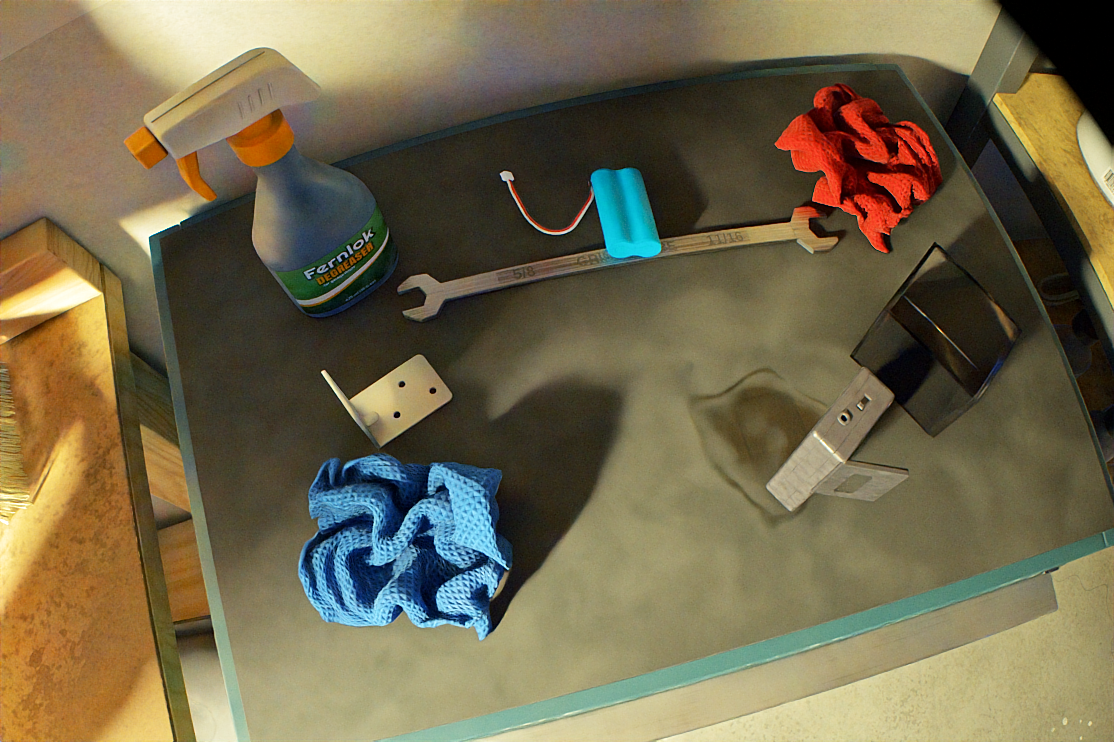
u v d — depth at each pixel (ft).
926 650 1.529
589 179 1.581
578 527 1.571
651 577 1.524
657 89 1.597
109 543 1.983
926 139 1.303
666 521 1.524
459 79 1.645
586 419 1.583
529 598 1.587
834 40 1.440
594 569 1.556
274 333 1.788
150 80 1.456
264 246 1.474
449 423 1.660
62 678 1.988
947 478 1.351
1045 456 1.272
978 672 3.778
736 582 1.475
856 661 1.581
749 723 4.189
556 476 1.591
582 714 1.750
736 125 1.524
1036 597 1.440
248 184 1.931
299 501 1.734
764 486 1.472
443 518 1.542
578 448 1.583
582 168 1.623
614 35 1.502
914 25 1.303
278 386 1.772
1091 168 1.208
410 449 1.678
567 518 1.579
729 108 1.530
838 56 1.506
